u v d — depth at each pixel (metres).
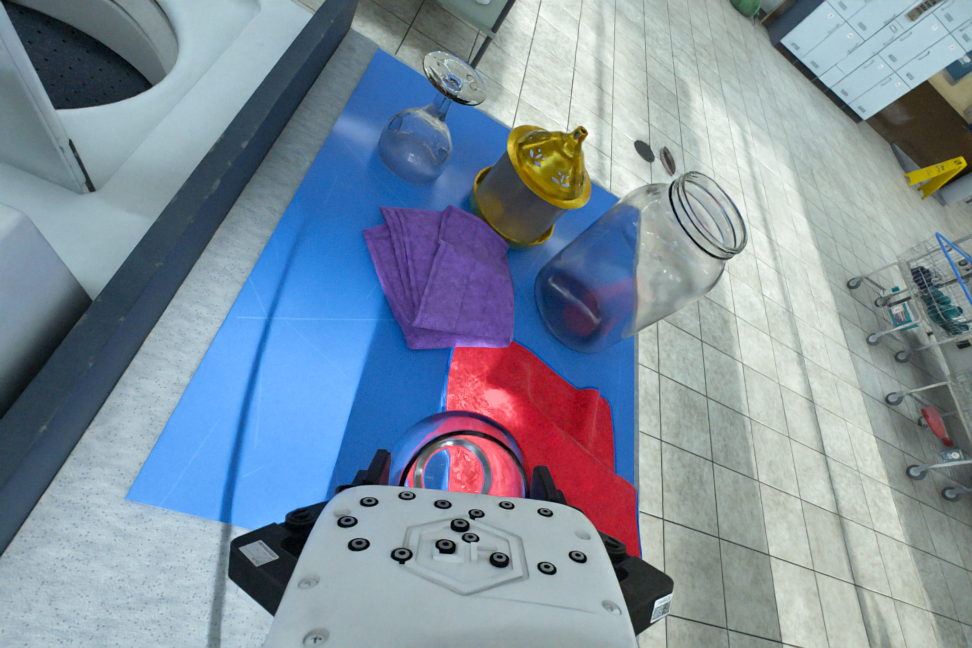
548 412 0.623
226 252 0.501
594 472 0.606
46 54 0.783
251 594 0.162
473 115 0.808
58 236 0.421
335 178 0.609
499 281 0.627
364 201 0.617
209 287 0.478
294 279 0.525
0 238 0.252
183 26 0.596
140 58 0.706
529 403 0.583
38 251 0.288
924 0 5.492
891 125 7.198
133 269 0.372
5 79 0.316
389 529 0.154
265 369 0.470
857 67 6.180
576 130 0.589
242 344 0.469
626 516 0.617
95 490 0.372
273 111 0.514
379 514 0.162
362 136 0.661
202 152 0.523
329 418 0.482
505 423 0.583
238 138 0.467
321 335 0.514
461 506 0.174
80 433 0.377
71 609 0.340
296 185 0.578
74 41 0.765
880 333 3.578
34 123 0.355
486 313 0.590
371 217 0.612
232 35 0.631
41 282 0.306
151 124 0.524
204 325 0.461
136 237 0.453
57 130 0.371
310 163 0.602
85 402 0.356
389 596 0.123
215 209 0.467
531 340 0.663
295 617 0.115
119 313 0.355
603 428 0.660
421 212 0.634
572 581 0.140
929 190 6.853
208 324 0.463
